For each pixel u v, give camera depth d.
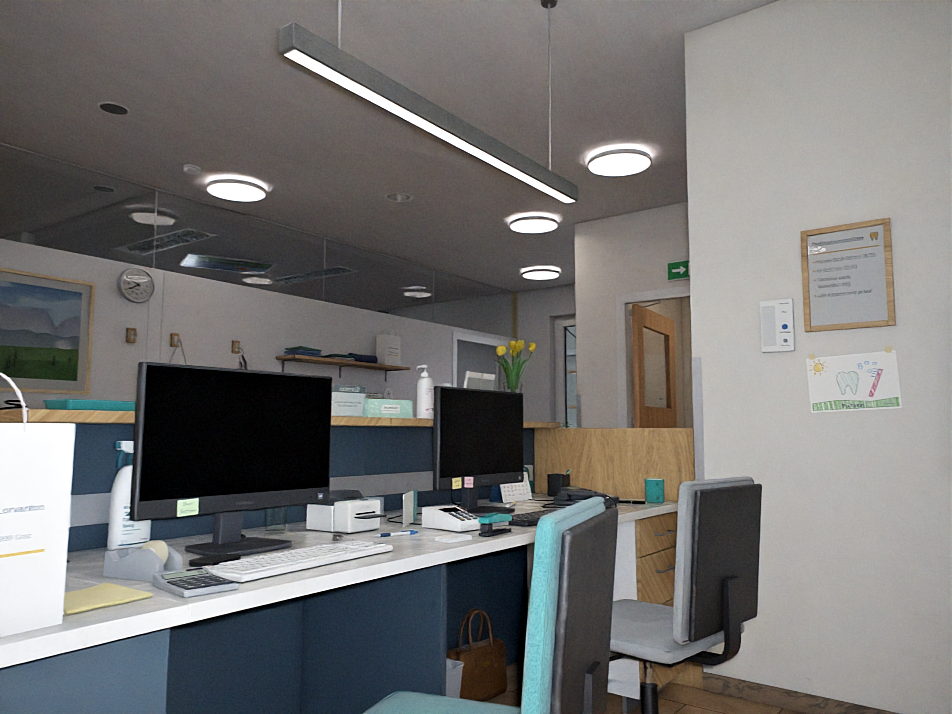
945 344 2.578
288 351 6.036
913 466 2.602
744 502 2.131
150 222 6.172
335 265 7.699
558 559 1.132
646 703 2.195
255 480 1.828
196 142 4.477
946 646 2.508
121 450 1.827
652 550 2.814
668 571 2.839
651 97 3.864
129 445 1.838
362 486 2.581
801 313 2.862
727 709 2.759
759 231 2.984
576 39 3.300
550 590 1.113
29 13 3.148
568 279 8.374
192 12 3.113
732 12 3.104
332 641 2.251
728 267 3.045
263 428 1.856
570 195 2.987
